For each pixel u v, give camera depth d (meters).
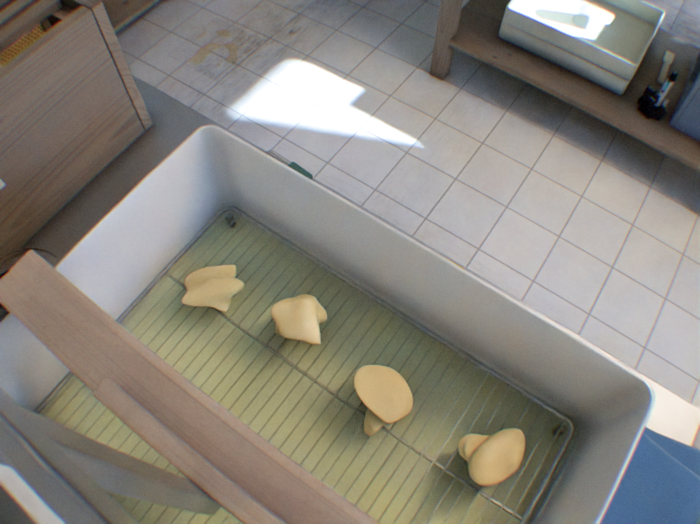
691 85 1.646
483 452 0.528
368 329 0.619
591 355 0.494
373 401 0.557
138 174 0.767
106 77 0.684
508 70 1.848
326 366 0.599
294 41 2.189
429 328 0.650
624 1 1.889
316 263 0.661
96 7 0.610
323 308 0.622
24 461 0.123
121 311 0.651
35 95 0.604
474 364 0.602
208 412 0.438
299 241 0.699
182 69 2.114
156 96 0.842
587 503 0.455
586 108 1.765
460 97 2.040
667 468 0.554
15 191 0.651
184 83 2.075
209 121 0.815
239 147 0.612
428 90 2.056
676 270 1.691
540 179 1.859
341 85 2.065
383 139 1.936
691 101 1.615
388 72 2.101
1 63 0.606
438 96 2.041
